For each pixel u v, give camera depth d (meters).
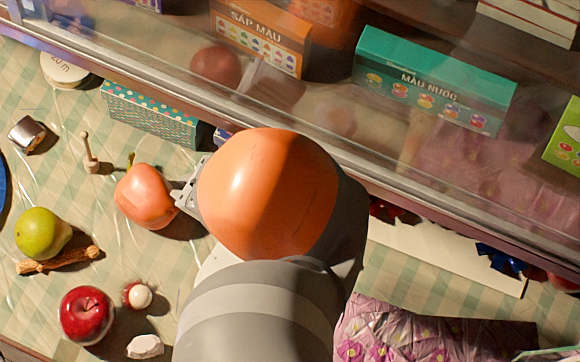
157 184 1.826
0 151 1.914
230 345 1.126
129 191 1.829
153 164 1.916
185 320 1.176
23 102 1.944
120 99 1.853
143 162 1.847
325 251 1.322
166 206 1.827
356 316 1.714
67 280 1.849
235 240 1.288
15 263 1.855
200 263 1.865
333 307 1.215
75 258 1.847
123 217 1.885
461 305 1.856
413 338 1.710
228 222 1.272
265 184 1.259
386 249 1.882
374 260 1.875
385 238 1.884
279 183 1.262
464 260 1.876
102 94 1.863
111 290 1.846
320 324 1.172
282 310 1.150
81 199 1.893
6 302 1.834
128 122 1.927
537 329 1.699
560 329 1.848
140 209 1.820
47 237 1.804
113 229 1.878
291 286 1.174
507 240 1.474
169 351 1.818
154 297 1.845
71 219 1.881
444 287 1.865
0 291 1.839
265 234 1.272
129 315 1.833
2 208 1.883
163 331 1.828
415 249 1.879
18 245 1.819
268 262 1.194
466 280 1.869
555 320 1.852
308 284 1.190
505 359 1.701
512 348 1.699
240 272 1.178
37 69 1.964
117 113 1.914
